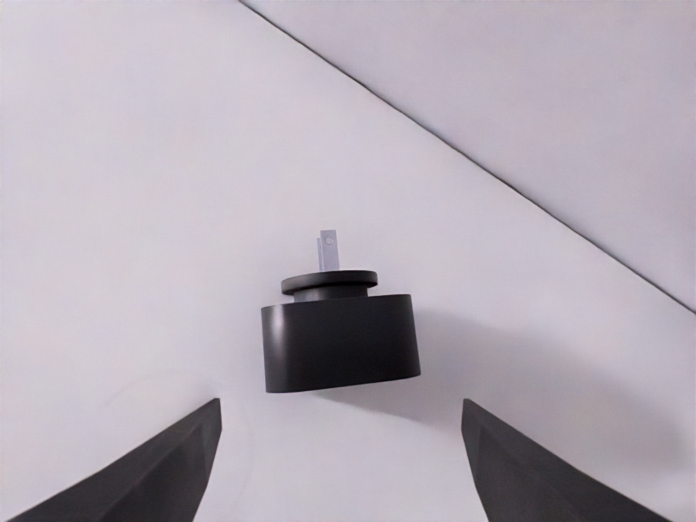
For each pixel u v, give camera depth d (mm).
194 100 209
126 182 195
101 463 171
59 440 170
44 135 192
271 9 222
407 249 213
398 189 219
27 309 177
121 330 182
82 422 172
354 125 222
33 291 179
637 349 225
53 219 186
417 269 212
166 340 184
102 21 208
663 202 188
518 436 96
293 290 164
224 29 219
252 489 178
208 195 200
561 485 78
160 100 205
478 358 208
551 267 226
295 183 209
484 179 229
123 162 196
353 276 157
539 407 209
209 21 219
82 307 181
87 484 77
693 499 214
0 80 194
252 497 178
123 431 174
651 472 212
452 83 196
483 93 191
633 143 171
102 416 174
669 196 183
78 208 189
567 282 226
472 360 207
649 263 227
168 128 203
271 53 221
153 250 191
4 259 179
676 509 211
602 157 185
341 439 189
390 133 225
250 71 217
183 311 188
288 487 181
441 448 196
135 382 179
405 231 215
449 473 194
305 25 218
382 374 142
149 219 193
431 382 202
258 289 196
